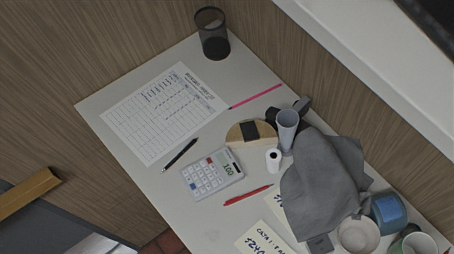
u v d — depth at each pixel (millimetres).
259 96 813
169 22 801
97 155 976
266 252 690
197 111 794
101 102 796
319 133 724
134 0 705
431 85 222
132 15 727
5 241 1106
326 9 240
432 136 222
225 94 812
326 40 243
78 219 1149
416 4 228
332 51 246
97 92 805
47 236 1232
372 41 232
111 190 1147
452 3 229
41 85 710
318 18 237
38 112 751
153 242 1674
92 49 724
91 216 1184
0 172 803
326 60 640
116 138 767
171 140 768
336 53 244
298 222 708
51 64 690
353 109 676
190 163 753
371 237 690
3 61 627
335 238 707
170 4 767
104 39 725
